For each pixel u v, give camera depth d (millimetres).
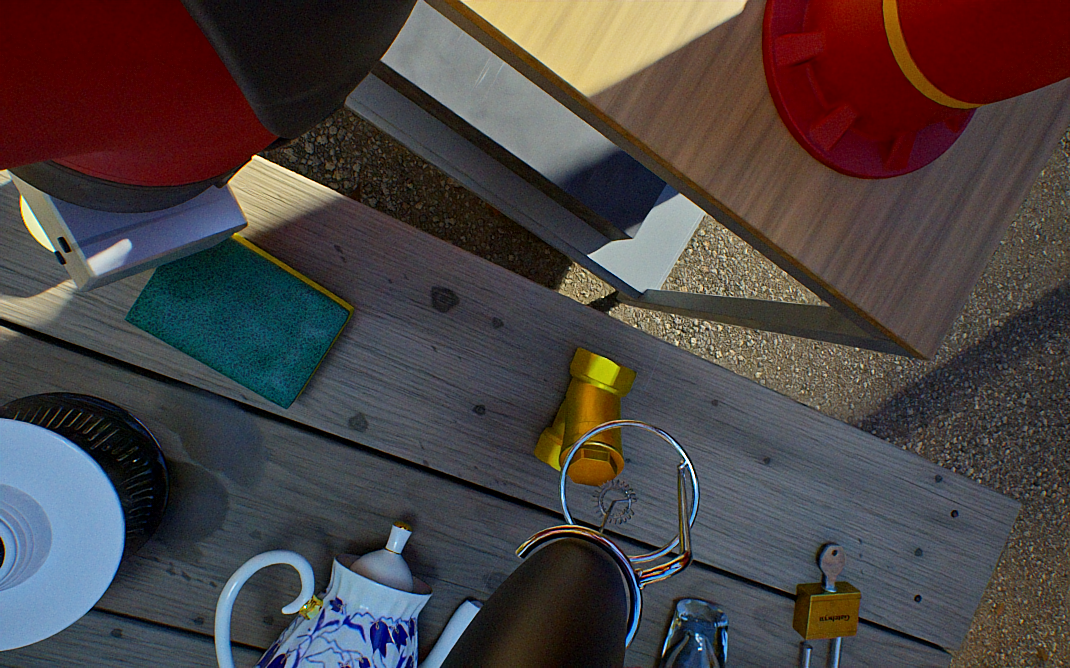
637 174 1001
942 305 536
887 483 509
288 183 377
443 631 417
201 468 382
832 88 461
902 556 521
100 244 222
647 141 456
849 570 509
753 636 494
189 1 81
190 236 241
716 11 458
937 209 523
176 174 158
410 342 405
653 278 1136
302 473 398
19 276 349
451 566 428
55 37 77
